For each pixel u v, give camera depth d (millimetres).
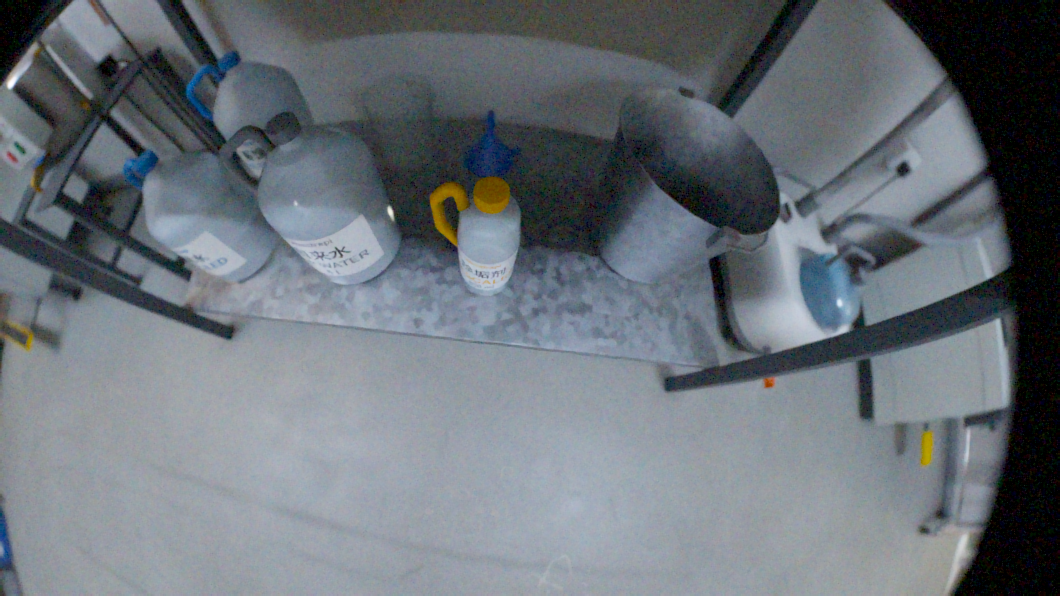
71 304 683
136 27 264
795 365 296
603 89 504
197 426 603
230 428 604
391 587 536
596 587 533
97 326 662
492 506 576
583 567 544
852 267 706
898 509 497
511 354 641
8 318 684
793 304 445
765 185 321
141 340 650
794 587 491
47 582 407
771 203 308
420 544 559
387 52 471
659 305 497
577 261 513
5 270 347
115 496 547
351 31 420
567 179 551
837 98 297
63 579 436
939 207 286
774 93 371
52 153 251
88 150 547
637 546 551
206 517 555
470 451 600
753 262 522
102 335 655
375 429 609
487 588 537
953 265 252
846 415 594
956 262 239
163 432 597
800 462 573
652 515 565
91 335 655
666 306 496
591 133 623
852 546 496
